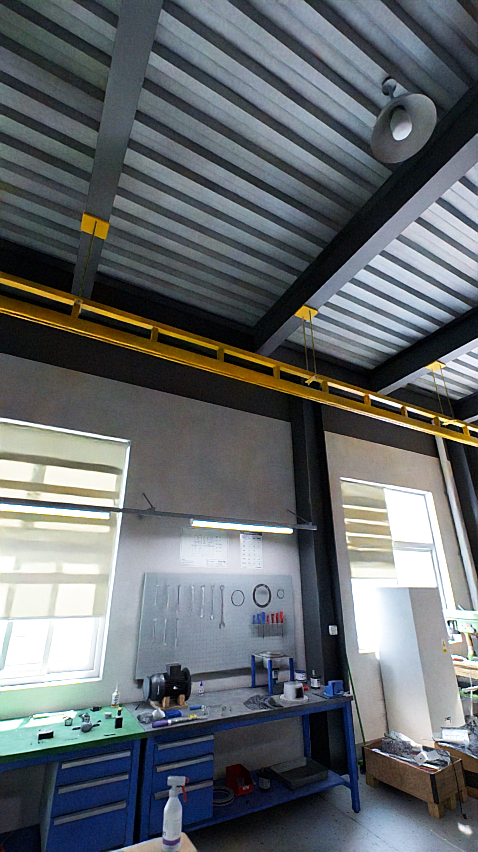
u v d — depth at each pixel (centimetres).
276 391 542.4
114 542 376.9
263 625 402.1
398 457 625.7
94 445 393.7
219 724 284.1
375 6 231.1
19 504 295.3
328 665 412.3
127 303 451.8
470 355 586.4
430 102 232.3
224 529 426.2
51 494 357.3
